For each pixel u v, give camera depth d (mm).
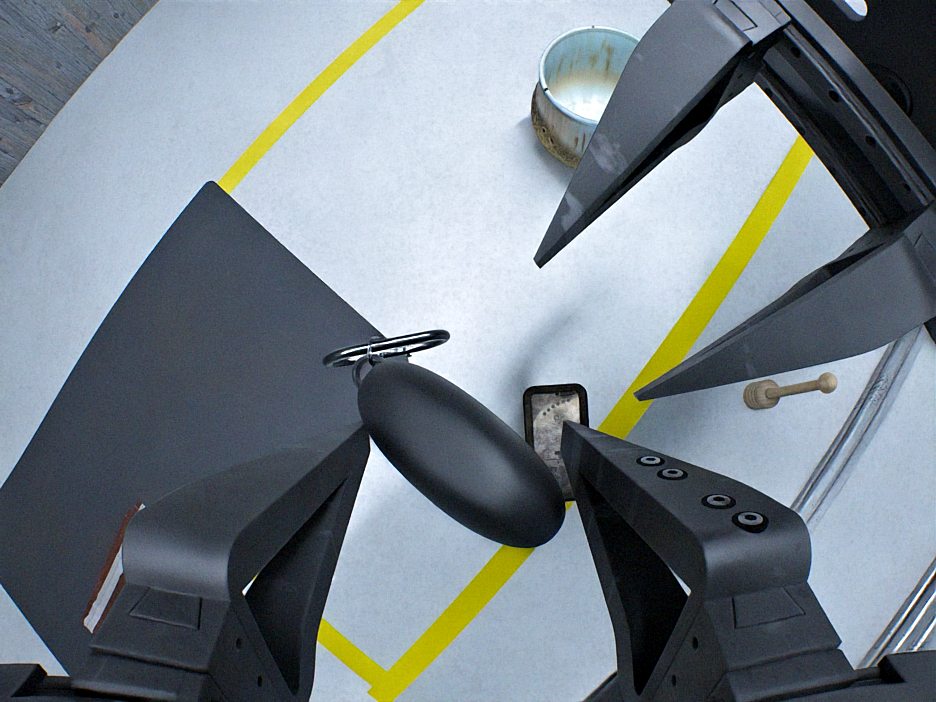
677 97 109
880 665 56
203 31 463
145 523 68
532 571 359
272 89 439
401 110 422
